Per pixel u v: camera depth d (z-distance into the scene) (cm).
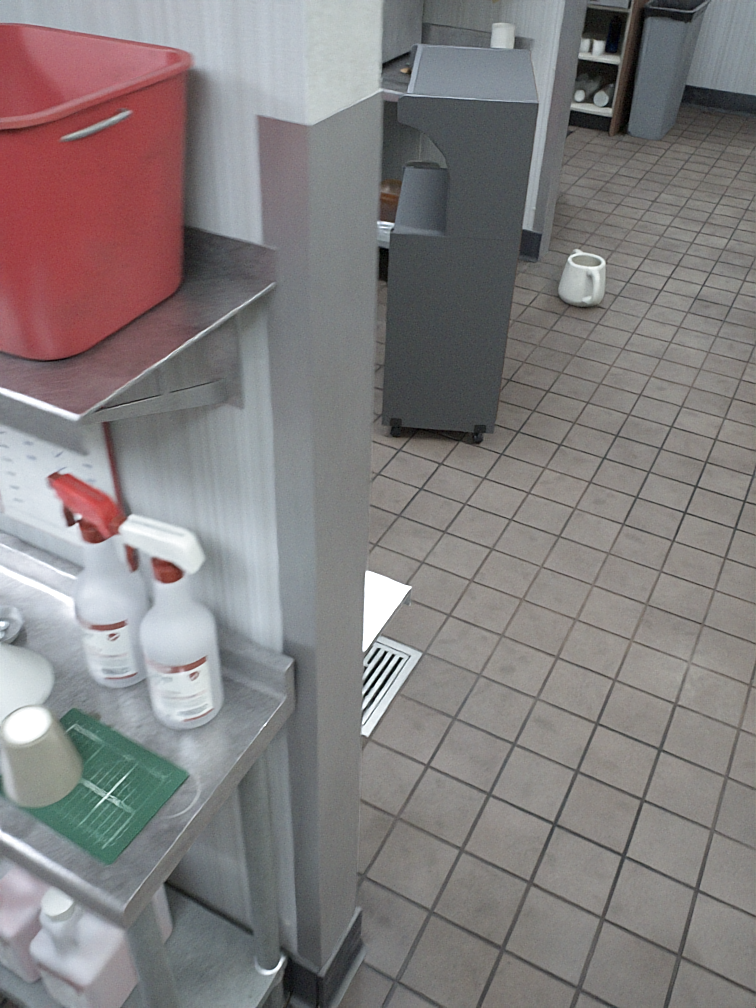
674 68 559.7
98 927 142.0
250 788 121.0
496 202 262.2
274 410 90.7
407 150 438.0
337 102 74.6
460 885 190.8
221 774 103.8
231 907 167.2
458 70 268.8
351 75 75.2
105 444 106.4
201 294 78.9
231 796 142.5
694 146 582.1
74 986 139.0
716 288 420.1
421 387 303.0
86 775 102.7
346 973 174.8
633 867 195.1
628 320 392.2
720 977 178.1
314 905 149.3
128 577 106.2
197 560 95.0
